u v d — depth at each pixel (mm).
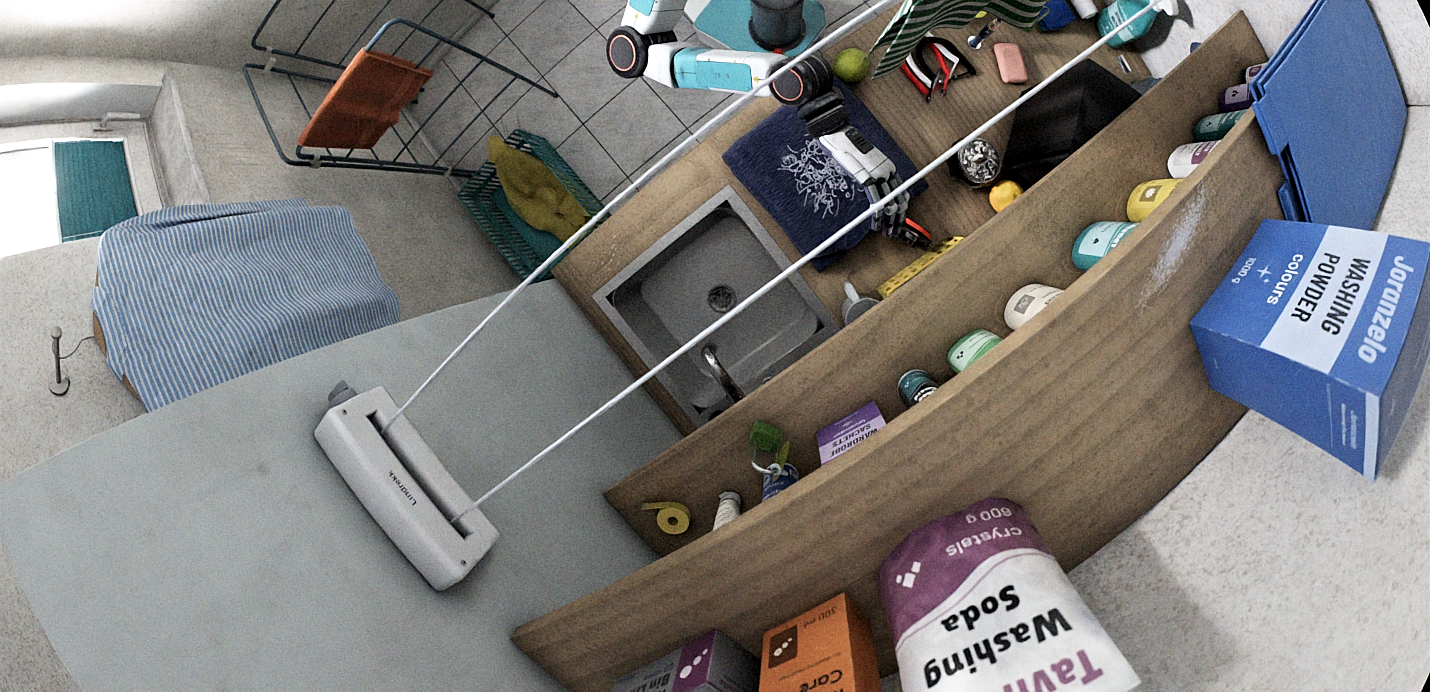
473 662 386
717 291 1228
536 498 621
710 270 1219
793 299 1203
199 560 225
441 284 1516
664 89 1786
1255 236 222
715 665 347
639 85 1796
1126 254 262
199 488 256
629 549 710
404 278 1366
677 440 1095
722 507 667
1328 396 116
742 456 690
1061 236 543
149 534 195
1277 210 211
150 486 214
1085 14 705
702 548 369
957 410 311
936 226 935
